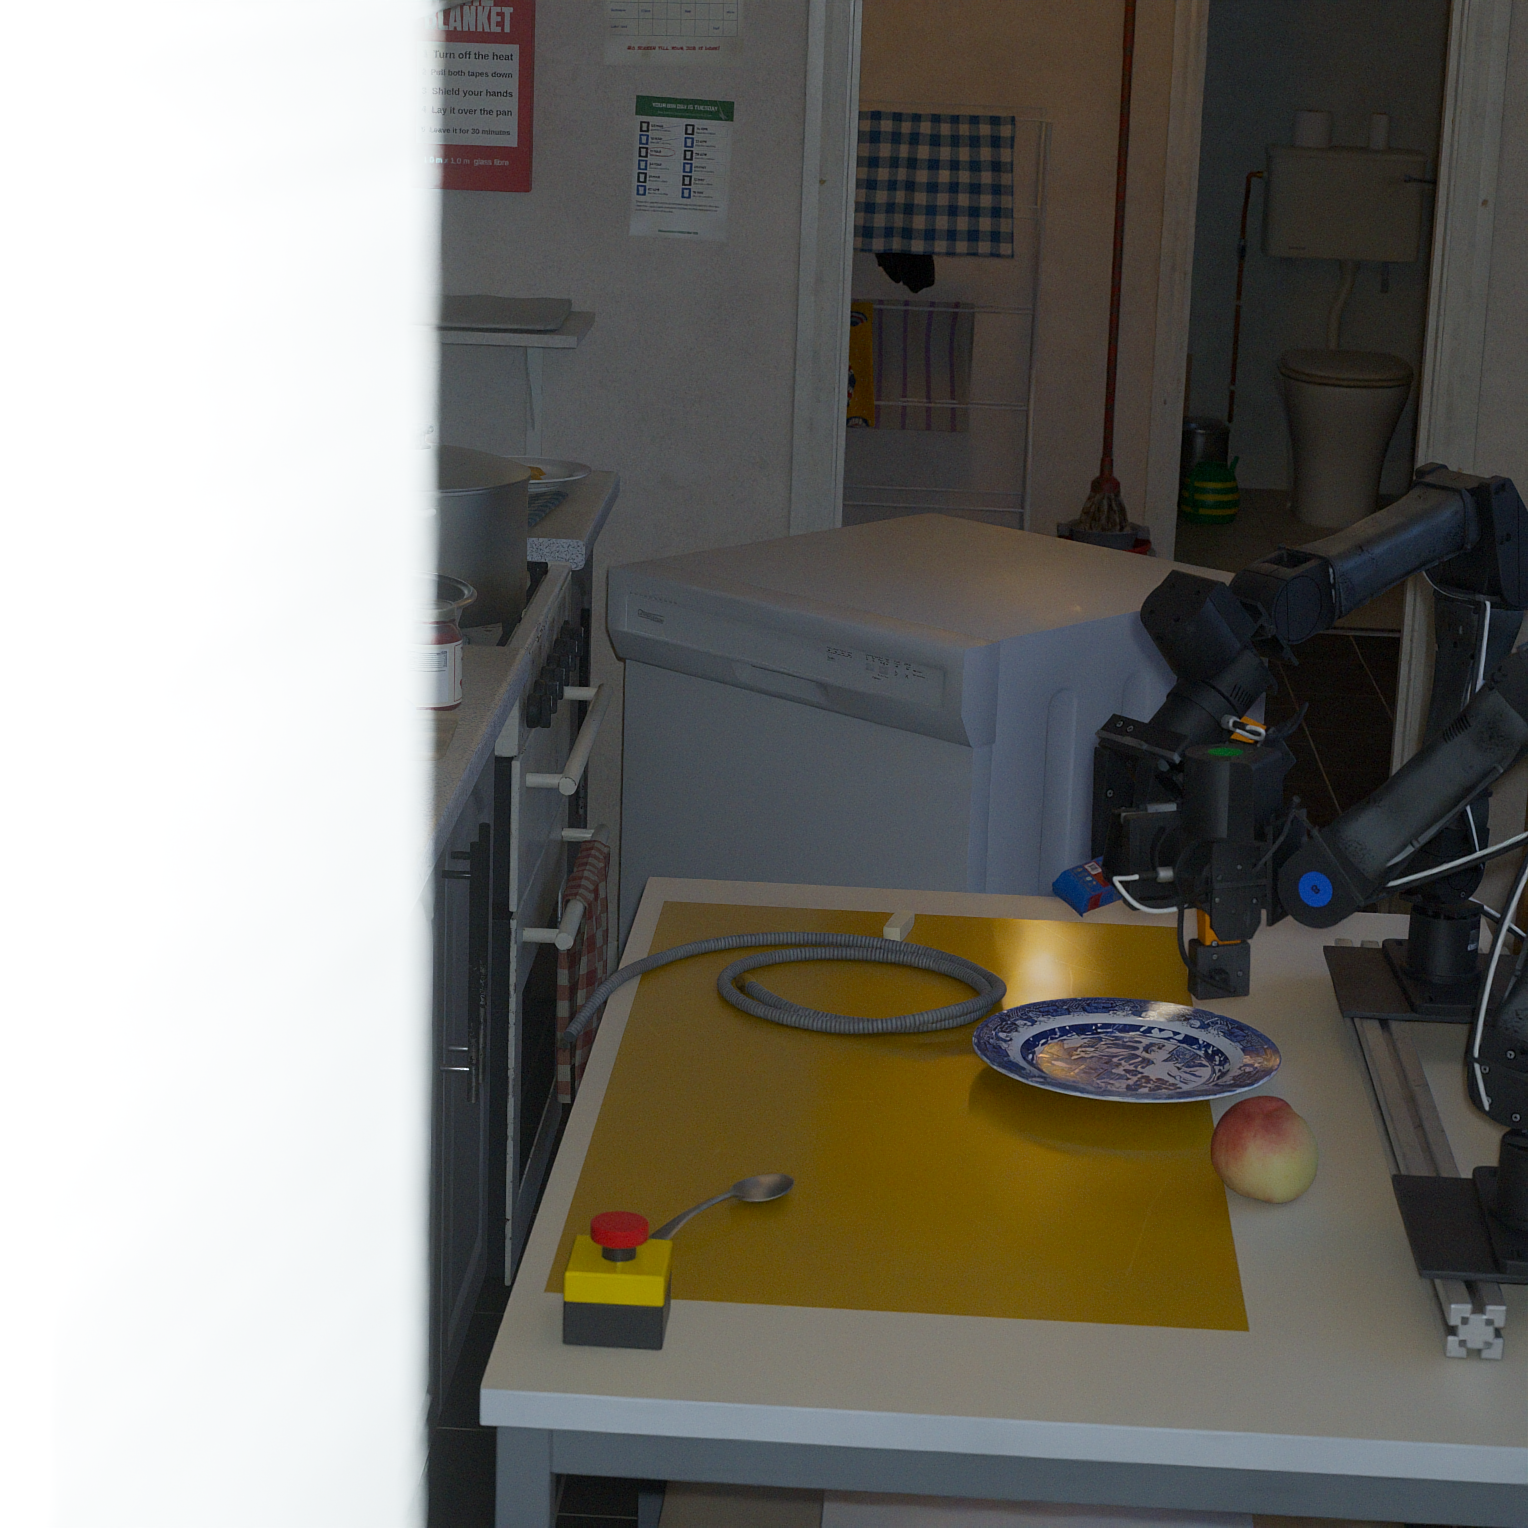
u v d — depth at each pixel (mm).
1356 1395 2374
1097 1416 2329
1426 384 5374
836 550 4798
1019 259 8314
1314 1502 2333
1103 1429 2318
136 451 323
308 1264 390
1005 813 4371
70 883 318
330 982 388
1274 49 10116
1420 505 2939
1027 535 4948
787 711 4507
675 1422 2335
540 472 5036
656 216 5340
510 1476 2363
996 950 3302
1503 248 5292
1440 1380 2402
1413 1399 2371
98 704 320
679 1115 2848
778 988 3171
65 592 311
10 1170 314
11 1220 315
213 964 354
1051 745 4416
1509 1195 2530
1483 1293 2448
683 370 5398
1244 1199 2714
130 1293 341
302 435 364
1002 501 8461
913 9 8180
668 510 5454
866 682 4366
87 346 311
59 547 309
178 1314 353
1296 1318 2496
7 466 299
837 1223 2637
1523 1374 2416
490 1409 2341
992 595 4546
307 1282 390
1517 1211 2526
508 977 4145
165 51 321
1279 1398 2365
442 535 4033
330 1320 399
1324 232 10057
